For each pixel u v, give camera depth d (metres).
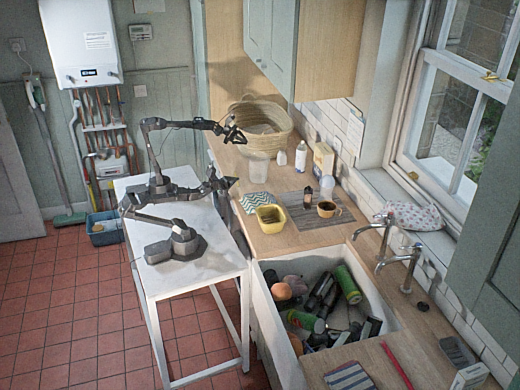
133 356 2.562
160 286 1.897
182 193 1.917
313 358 1.535
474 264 1.014
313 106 2.632
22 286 3.004
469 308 1.054
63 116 3.180
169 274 1.956
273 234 2.084
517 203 0.868
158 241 2.058
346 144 2.281
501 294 0.953
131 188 2.396
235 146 2.794
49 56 2.946
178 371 2.485
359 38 1.989
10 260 3.212
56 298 2.919
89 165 3.448
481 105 1.590
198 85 3.178
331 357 1.539
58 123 3.198
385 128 2.113
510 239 0.909
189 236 2.023
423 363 1.522
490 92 1.521
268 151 2.613
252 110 2.930
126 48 3.056
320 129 2.583
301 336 1.923
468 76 1.609
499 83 1.518
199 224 2.249
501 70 1.530
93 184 3.549
